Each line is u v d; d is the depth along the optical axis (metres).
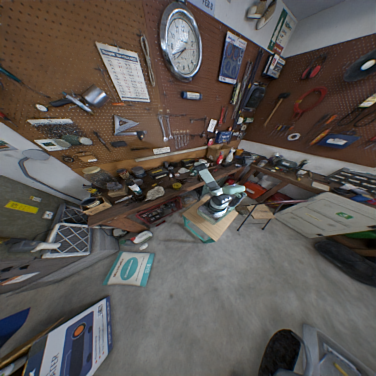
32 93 0.543
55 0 0.421
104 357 0.660
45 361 0.473
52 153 0.754
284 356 0.649
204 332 0.788
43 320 0.816
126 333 0.777
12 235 0.575
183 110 1.025
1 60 0.448
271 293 0.966
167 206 1.358
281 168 1.429
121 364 0.682
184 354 0.715
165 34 0.602
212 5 0.652
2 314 0.835
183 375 0.658
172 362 0.691
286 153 1.602
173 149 1.328
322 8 0.867
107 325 0.779
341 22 0.850
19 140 0.645
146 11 0.541
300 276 1.072
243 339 0.767
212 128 1.368
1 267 0.516
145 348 0.730
